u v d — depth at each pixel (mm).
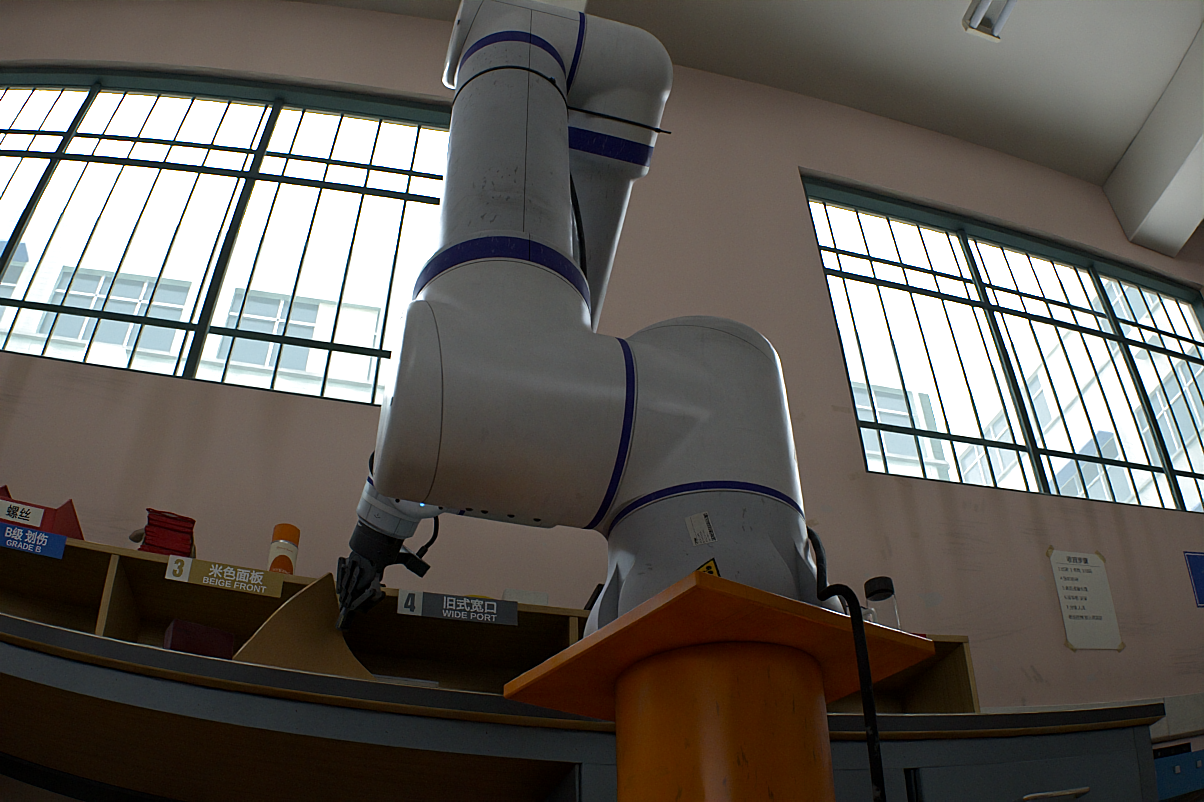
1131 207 3537
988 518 2471
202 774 1317
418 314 731
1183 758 1443
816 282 2843
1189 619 2444
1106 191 3711
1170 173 3279
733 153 3123
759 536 698
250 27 2959
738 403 772
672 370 773
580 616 1666
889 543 2342
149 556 1522
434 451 711
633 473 745
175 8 2950
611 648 658
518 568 2065
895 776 1113
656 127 1228
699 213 2894
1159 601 2454
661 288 2664
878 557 2309
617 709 688
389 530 1412
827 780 623
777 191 3060
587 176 1221
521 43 1080
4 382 1985
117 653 959
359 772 1245
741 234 2885
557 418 725
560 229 893
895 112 3515
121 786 1457
